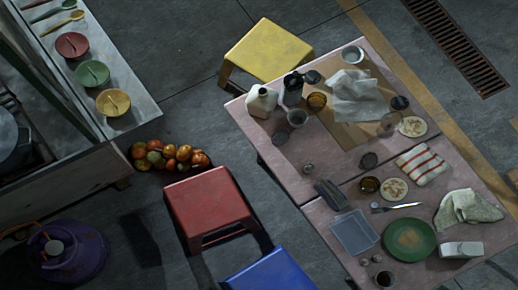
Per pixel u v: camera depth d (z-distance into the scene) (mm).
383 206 2912
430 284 2835
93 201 3638
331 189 2823
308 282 3099
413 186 2934
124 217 3618
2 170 2705
